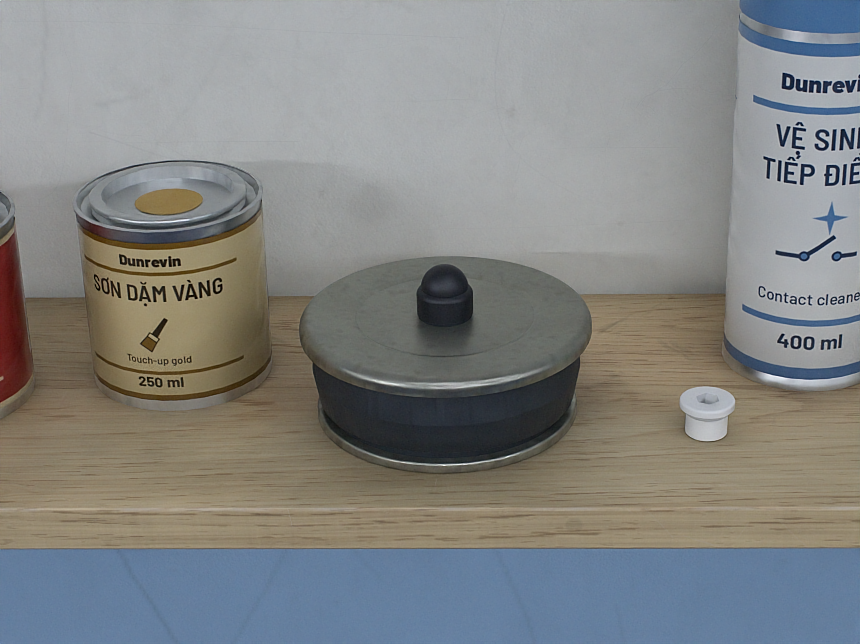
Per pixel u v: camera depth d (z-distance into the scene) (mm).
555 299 758
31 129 837
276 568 933
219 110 830
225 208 752
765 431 746
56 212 854
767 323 768
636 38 811
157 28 815
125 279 748
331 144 836
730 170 835
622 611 937
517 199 844
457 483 716
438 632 946
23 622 951
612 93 822
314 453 738
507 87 822
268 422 760
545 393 724
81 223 756
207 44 818
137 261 743
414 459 724
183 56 820
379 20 811
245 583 937
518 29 810
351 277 781
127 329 758
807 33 712
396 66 819
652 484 712
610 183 840
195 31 815
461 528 704
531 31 811
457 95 824
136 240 739
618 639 945
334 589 937
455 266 744
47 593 943
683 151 832
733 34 808
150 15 813
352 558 929
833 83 717
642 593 933
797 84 721
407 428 715
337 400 730
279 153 838
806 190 737
